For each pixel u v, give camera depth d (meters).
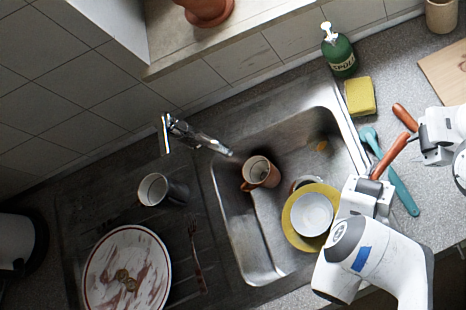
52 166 0.844
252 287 0.821
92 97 0.745
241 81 0.973
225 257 0.841
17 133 0.699
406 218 0.893
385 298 1.607
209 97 0.960
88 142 0.849
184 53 0.781
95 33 0.627
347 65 0.970
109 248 0.824
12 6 0.496
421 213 0.898
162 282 0.803
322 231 0.993
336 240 0.606
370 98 0.953
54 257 0.816
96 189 0.882
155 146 0.929
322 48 0.920
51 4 0.534
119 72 0.733
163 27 0.804
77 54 0.640
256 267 0.907
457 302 1.611
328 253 0.613
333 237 0.625
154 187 0.848
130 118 0.865
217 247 0.849
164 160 0.924
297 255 1.012
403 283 0.616
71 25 0.586
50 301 0.777
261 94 0.989
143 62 0.748
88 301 0.770
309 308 0.814
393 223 0.884
